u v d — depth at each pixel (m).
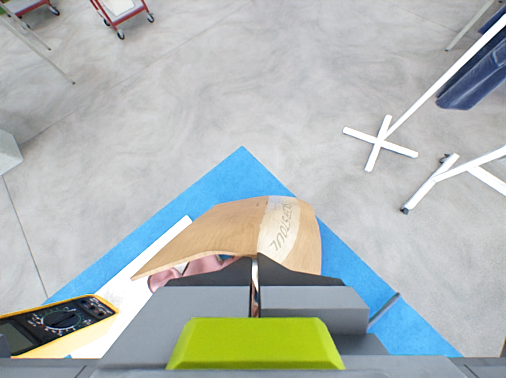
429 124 1.484
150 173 1.528
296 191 1.378
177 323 0.052
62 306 0.245
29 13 2.551
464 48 1.728
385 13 1.982
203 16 2.216
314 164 1.442
